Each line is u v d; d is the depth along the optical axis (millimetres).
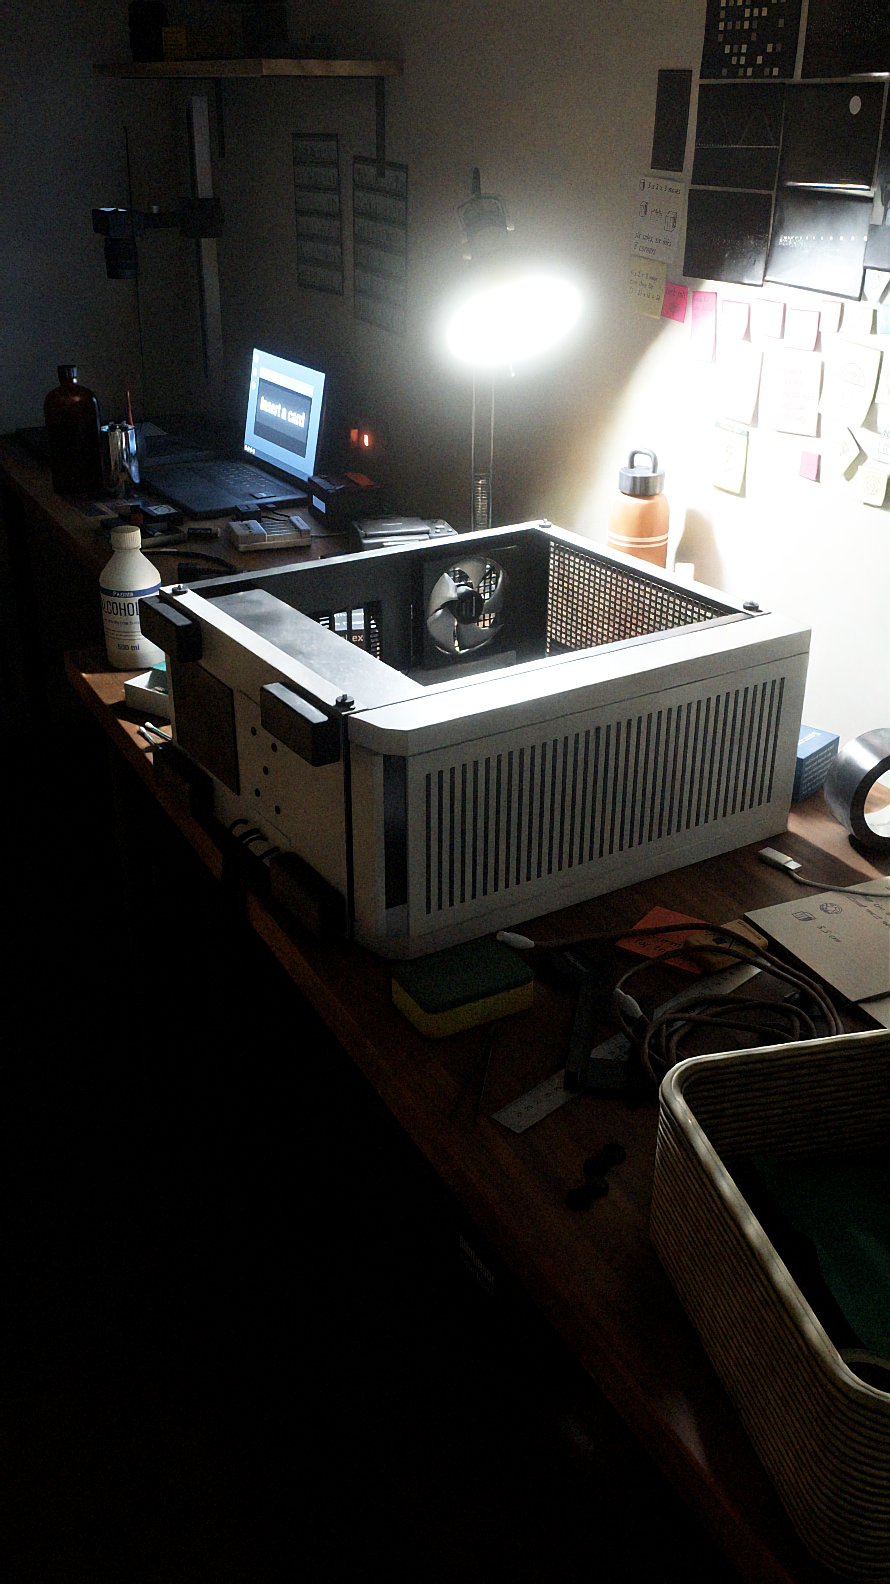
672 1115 800
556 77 1739
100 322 3096
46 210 2957
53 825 2975
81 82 2892
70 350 3090
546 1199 908
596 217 1724
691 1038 1063
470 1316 1792
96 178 2977
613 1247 871
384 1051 1047
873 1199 850
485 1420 1652
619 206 1679
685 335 1617
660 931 1173
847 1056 861
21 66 2832
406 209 2146
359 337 2391
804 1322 663
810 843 1339
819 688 1535
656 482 1622
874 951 1156
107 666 1739
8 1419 1651
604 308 1747
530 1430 1640
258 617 1320
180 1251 1890
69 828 2964
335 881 1176
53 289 3025
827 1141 891
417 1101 996
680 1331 813
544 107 1775
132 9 2601
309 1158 2054
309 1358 1732
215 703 1301
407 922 1140
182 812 1413
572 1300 833
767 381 1510
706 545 1661
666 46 1546
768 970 1118
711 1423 757
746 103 1451
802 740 1428
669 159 1575
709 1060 841
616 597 1496
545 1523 1534
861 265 1356
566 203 1774
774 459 1525
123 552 1679
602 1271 853
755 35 1421
